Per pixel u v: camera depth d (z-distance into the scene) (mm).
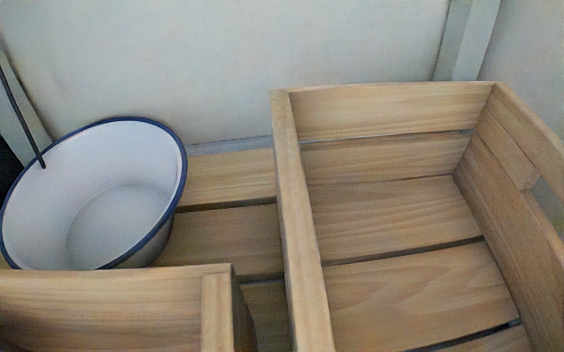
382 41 394
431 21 373
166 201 369
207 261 312
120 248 323
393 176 349
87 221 352
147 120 353
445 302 251
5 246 235
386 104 276
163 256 318
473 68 356
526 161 225
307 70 419
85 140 358
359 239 310
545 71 264
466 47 333
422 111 283
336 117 284
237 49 387
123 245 326
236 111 457
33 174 314
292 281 141
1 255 318
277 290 286
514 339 213
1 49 310
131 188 388
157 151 355
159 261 314
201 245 327
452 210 324
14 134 358
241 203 374
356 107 277
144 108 435
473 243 291
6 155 394
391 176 349
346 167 333
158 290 170
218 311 141
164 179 363
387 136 432
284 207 172
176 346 243
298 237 157
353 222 326
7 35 318
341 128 294
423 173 350
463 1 306
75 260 312
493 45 343
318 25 373
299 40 386
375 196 348
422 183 356
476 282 260
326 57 407
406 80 442
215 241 329
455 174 349
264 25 367
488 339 219
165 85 413
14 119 341
